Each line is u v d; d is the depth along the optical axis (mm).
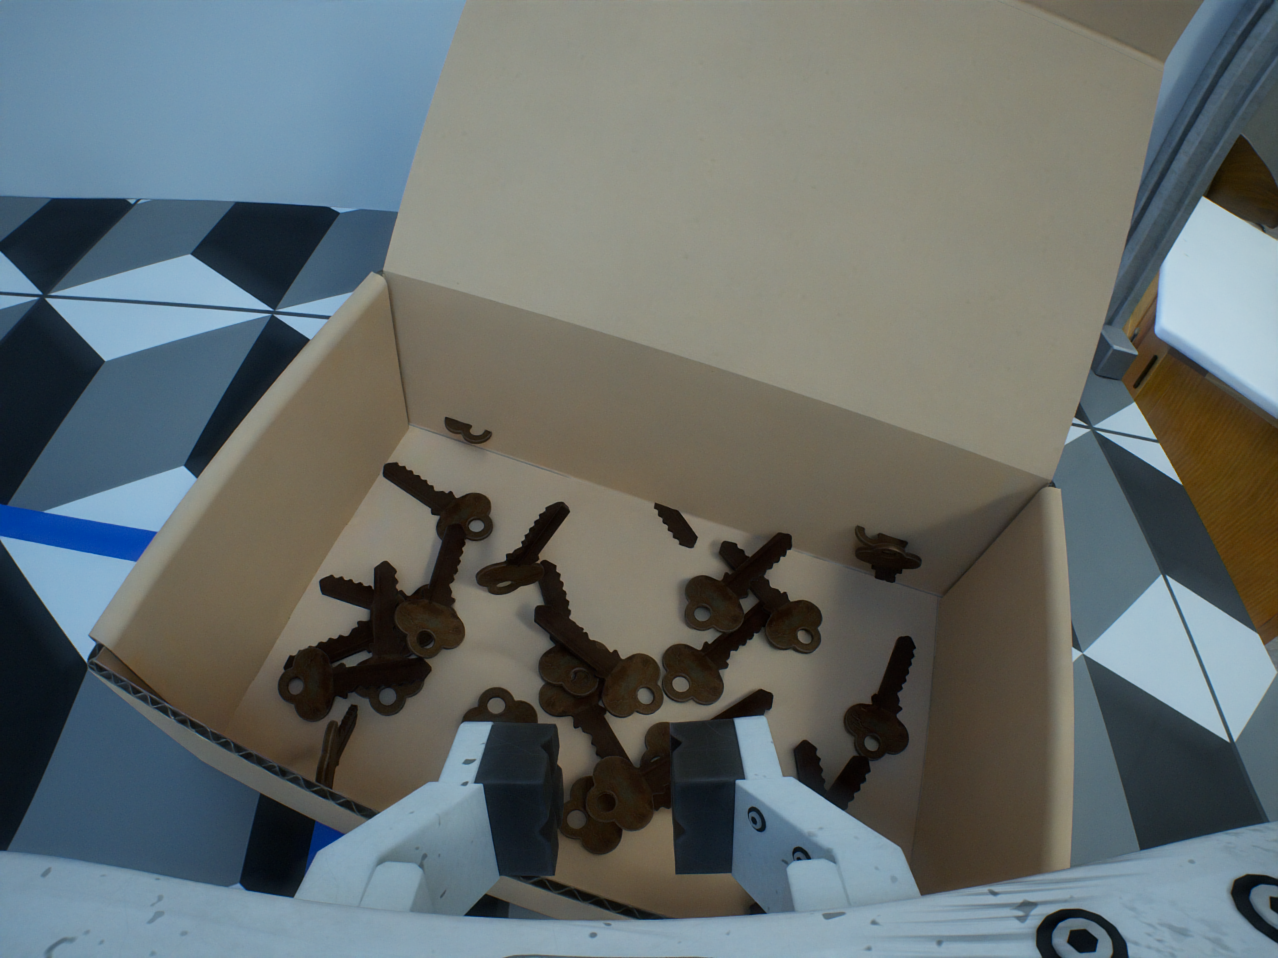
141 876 58
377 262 408
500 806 92
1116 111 197
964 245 213
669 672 248
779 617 264
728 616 260
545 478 295
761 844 87
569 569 270
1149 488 386
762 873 87
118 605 152
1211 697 286
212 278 377
